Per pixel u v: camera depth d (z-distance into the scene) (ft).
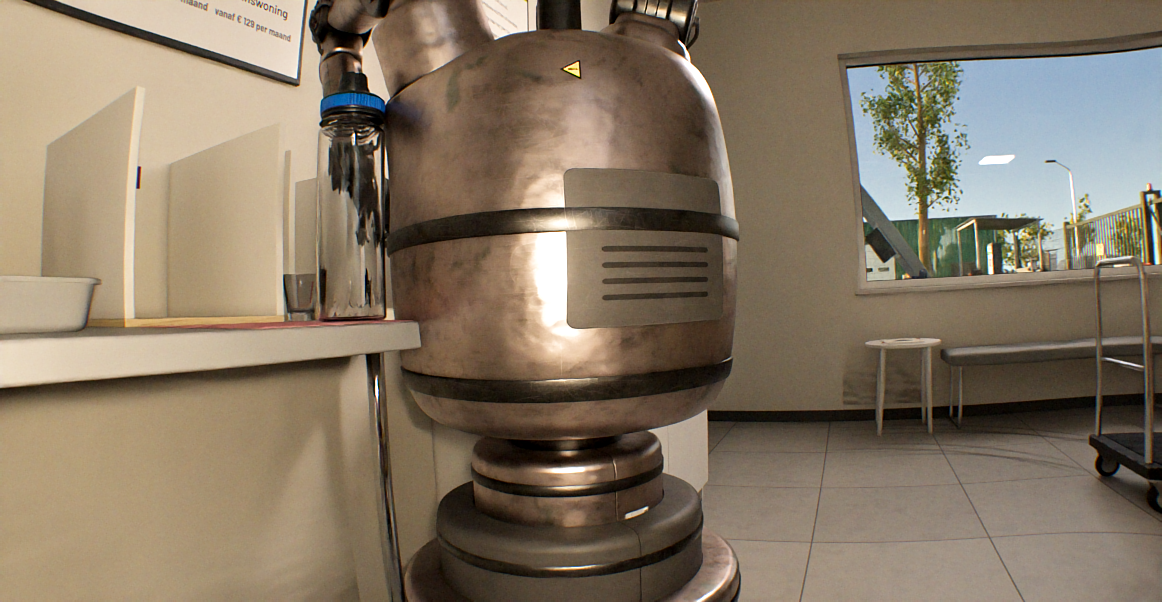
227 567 3.041
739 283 12.713
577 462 1.940
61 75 2.275
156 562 2.607
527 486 1.931
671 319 1.739
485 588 1.837
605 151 1.680
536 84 1.688
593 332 1.661
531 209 1.638
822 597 4.604
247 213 2.403
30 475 2.085
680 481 2.362
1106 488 5.569
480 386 1.707
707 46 13.035
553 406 1.683
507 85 1.700
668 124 1.781
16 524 2.015
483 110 1.708
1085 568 4.002
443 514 2.069
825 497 7.251
